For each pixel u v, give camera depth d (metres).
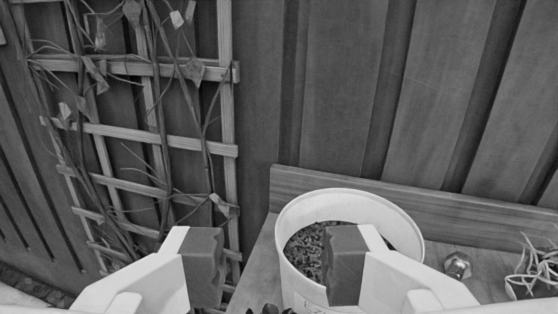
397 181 0.630
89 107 0.710
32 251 1.301
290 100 0.625
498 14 0.446
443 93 0.520
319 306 0.394
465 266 0.536
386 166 0.620
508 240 0.595
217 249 0.083
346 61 0.539
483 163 0.558
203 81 0.653
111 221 0.877
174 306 0.076
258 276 0.571
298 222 0.525
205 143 0.651
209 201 0.726
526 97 0.478
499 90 0.487
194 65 0.569
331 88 0.571
